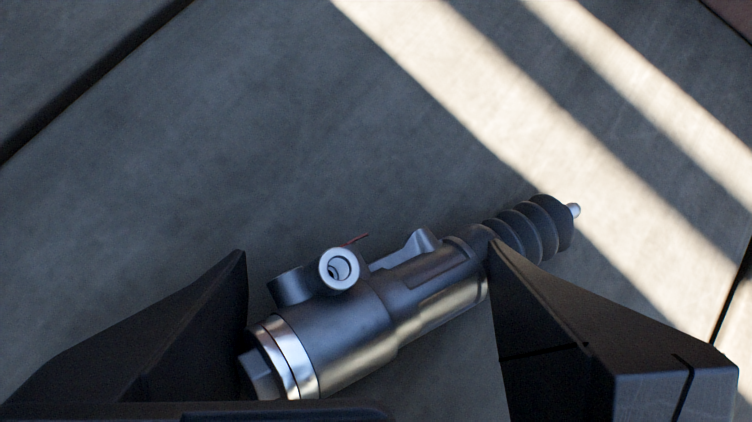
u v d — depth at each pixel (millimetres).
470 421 177
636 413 92
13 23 178
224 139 184
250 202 180
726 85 252
